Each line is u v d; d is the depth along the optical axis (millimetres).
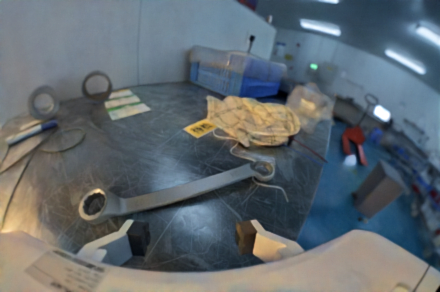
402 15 692
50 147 172
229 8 614
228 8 610
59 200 113
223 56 480
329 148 2133
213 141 285
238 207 171
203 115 377
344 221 953
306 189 212
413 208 974
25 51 166
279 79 717
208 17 575
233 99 421
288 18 3423
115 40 377
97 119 278
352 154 2139
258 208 173
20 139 151
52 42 223
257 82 572
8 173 95
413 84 1984
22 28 124
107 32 340
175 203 161
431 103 1607
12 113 198
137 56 470
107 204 116
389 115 2903
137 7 356
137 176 181
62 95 328
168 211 150
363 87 3350
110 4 288
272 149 297
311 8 2223
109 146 216
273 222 158
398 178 758
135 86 520
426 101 1745
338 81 3956
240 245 78
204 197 176
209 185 173
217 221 151
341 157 1951
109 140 229
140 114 328
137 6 353
